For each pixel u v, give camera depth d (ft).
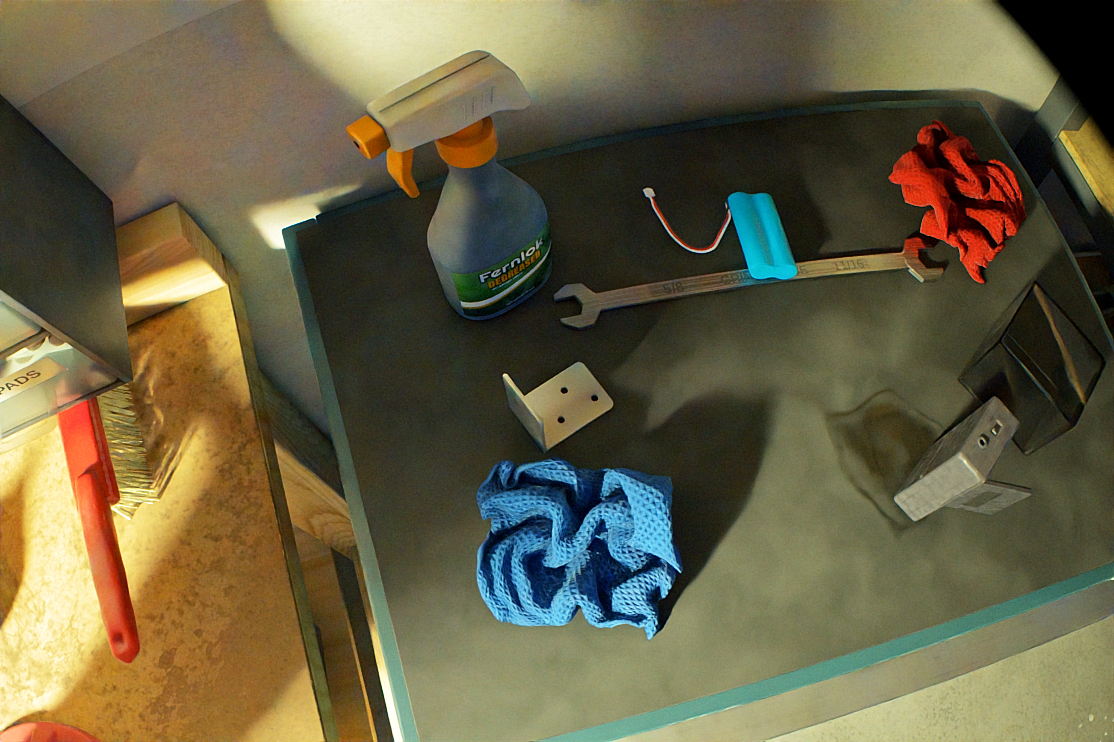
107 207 1.703
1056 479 1.335
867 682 1.651
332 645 4.275
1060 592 1.331
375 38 1.388
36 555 2.157
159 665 2.021
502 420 1.727
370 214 1.857
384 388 1.806
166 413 2.082
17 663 2.145
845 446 1.510
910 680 1.616
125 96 1.407
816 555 1.516
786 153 1.574
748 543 1.561
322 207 1.997
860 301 1.511
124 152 1.589
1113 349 1.282
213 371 2.055
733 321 1.598
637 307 1.662
